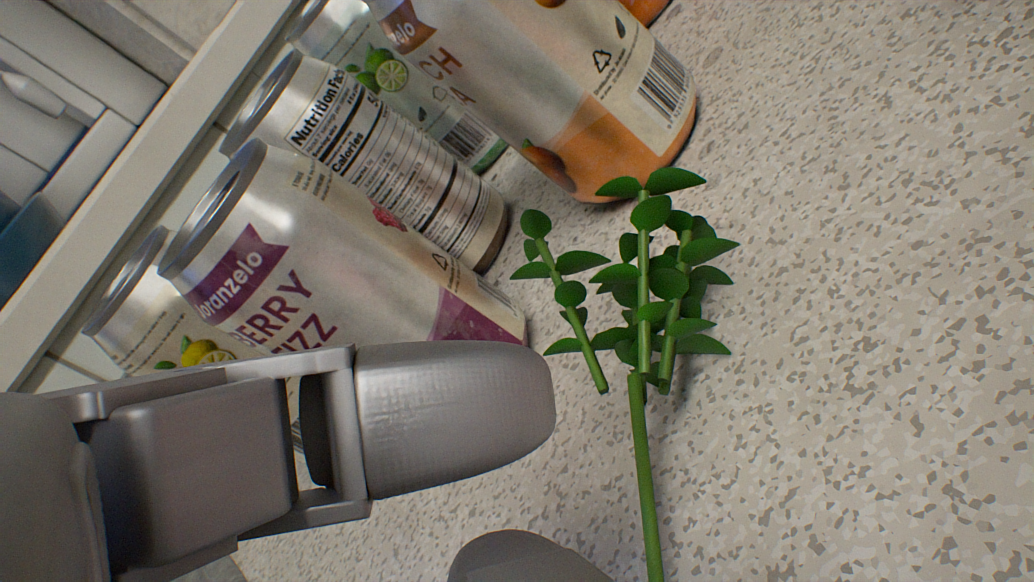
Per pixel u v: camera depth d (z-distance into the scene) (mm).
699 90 328
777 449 199
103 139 540
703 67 336
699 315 228
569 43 277
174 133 471
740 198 267
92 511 74
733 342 231
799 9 305
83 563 67
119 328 337
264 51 506
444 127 438
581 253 236
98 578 71
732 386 222
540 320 320
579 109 287
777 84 288
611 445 246
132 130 548
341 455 127
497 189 434
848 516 175
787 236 239
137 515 102
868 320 200
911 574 159
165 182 471
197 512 107
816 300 217
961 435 167
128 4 477
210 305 262
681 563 202
